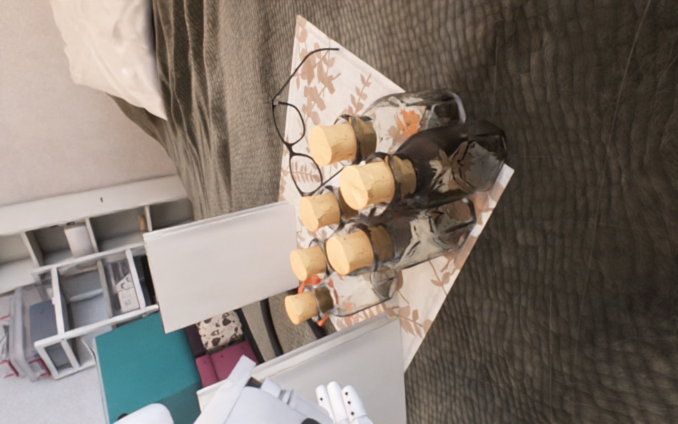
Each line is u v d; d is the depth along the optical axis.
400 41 0.351
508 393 0.325
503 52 0.270
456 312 0.364
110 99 1.836
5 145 1.739
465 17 0.289
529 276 0.289
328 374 0.403
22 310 1.923
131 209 2.226
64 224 1.902
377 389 0.440
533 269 0.285
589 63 0.225
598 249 0.241
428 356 0.413
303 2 0.475
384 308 0.463
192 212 2.449
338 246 0.282
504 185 0.290
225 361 1.594
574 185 0.247
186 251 0.554
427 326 0.403
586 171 0.239
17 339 1.844
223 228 0.571
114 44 1.244
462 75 0.303
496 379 0.335
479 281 0.332
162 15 1.060
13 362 1.788
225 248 0.582
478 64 0.289
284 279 0.654
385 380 0.443
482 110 0.294
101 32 1.242
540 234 0.275
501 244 0.305
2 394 1.832
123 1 1.179
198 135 1.080
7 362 1.816
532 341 0.296
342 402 0.314
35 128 1.753
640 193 0.216
